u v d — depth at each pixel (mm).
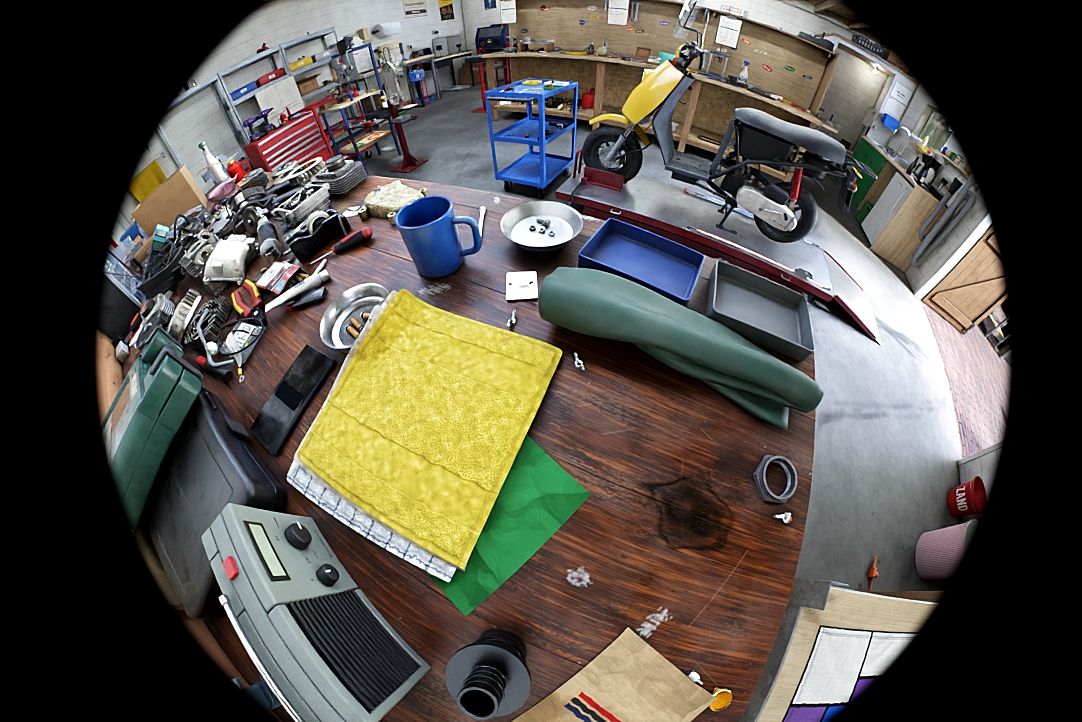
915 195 1424
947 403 1187
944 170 1238
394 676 140
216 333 357
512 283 371
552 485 276
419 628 199
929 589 604
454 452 276
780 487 265
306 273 441
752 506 257
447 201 371
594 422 310
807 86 1775
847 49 1836
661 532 250
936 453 1014
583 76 2839
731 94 2298
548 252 443
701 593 217
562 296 321
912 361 1390
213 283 415
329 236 476
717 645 186
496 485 261
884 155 1788
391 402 301
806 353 330
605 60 2186
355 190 599
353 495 247
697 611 208
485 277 420
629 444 298
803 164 1127
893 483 979
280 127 1727
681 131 2657
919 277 1737
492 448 279
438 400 304
